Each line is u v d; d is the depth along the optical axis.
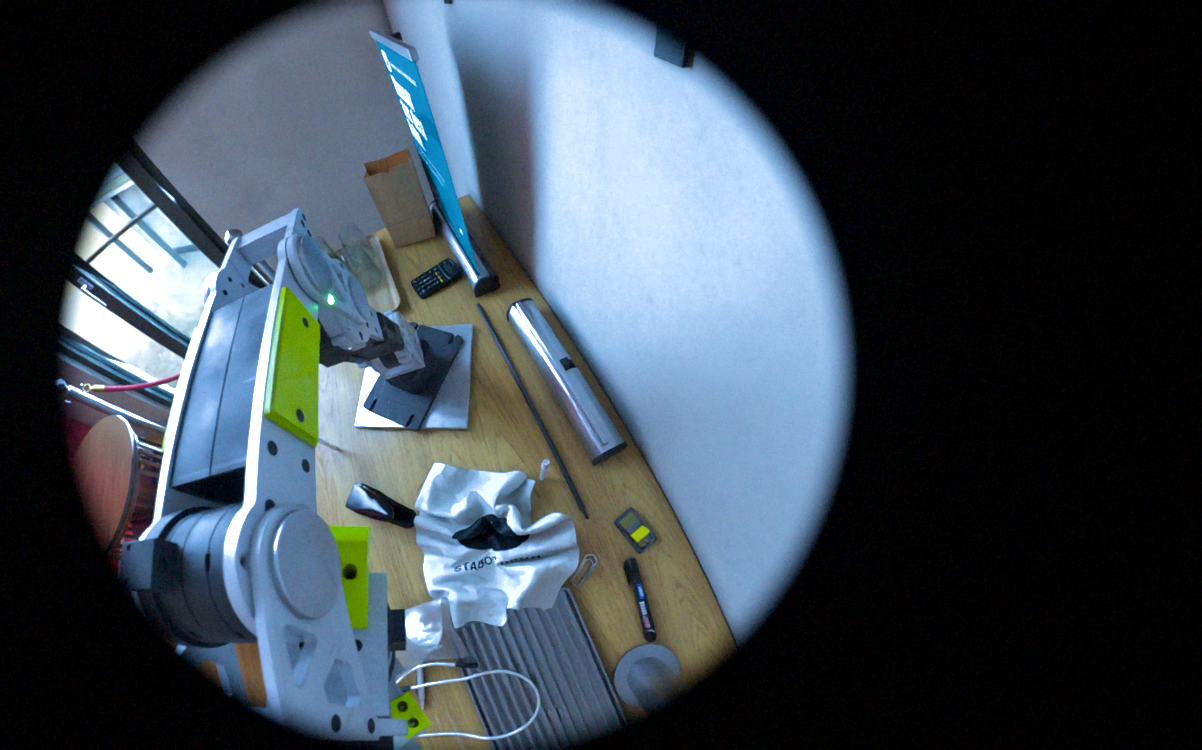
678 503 0.447
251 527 0.100
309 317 0.191
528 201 0.548
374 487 0.588
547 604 0.428
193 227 1.079
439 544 0.501
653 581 0.429
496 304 0.714
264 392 0.135
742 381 0.250
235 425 0.131
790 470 0.216
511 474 0.526
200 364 0.161
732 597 0.348
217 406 0.140
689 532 0.436
